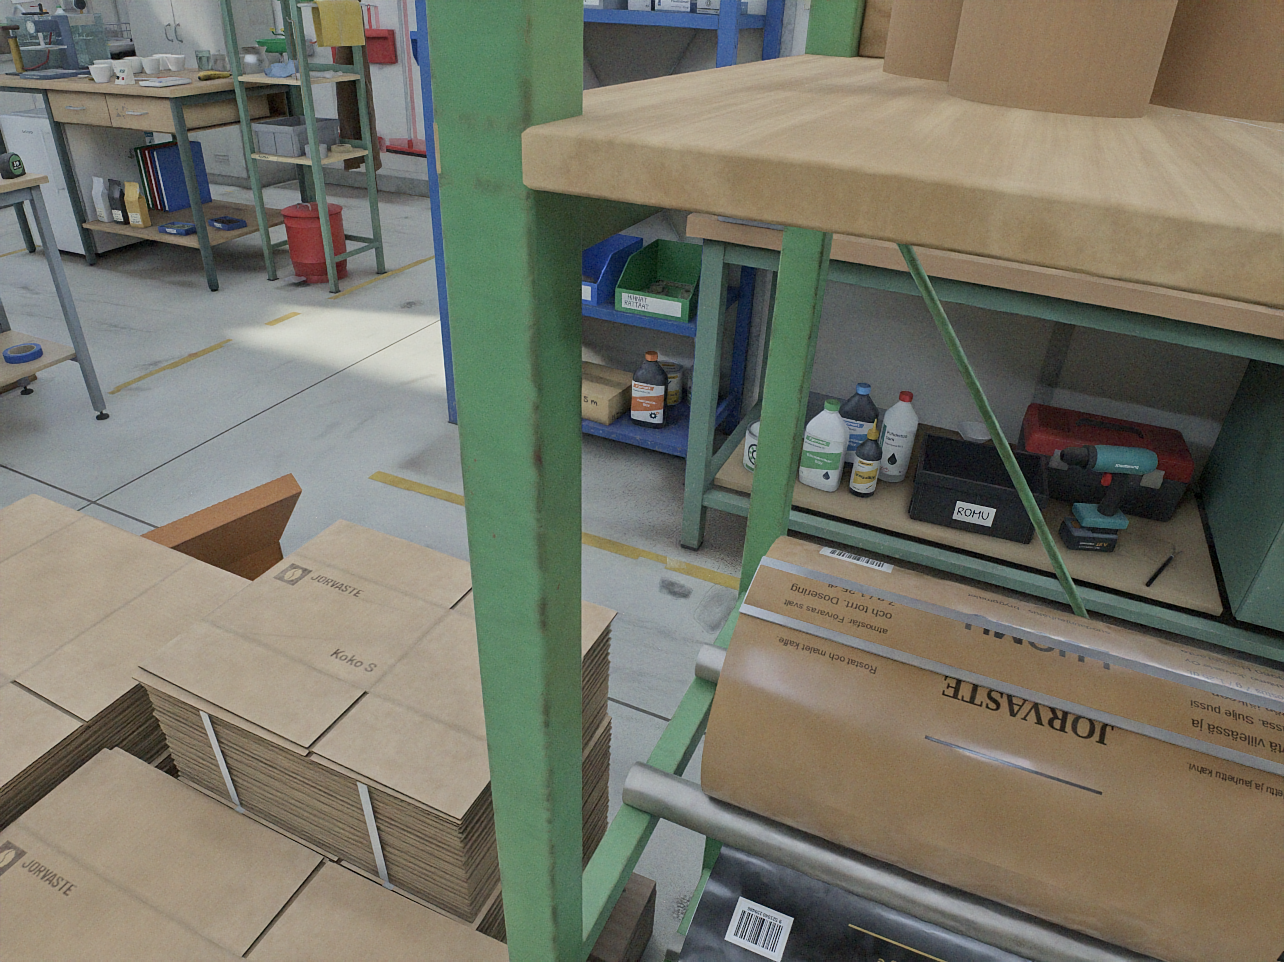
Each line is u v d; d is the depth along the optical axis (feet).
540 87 0.766
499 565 1.068
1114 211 0.604
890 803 1.622
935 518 6.571
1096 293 4.914
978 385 2.183
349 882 2.805
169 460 8.237
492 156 0.797
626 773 5.212
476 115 0.783
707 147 0.712
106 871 2.771
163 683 2.867
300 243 12.713
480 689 2.886
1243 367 6.878
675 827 4.885
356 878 2.820
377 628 3.129
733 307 8.602
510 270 0.850
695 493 6.981
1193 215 0.585
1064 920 1.604
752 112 0.925
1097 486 6.810
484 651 1.166
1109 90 1.098
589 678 3.274
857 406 7.008
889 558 7.307
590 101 0.951
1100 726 1.519
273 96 13.009
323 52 17.769
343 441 8.711
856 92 1.190
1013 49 1.111
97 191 13.067
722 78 1.276
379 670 2.942
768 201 0.709
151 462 8.193
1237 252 0.581
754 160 0.697
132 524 7.268
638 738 5.460
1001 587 7.005
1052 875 1.532
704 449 6.737
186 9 16.895
